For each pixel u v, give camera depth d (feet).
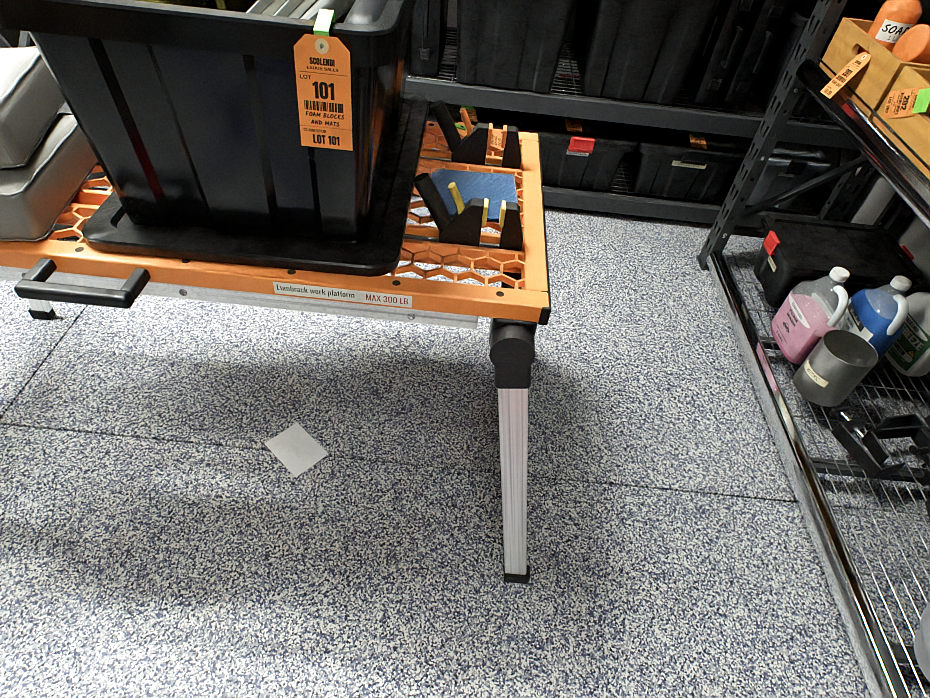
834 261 5.936
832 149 8.254
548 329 6.230
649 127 7.535
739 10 6.121
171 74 2.245
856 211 7.611
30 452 4.678
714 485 5.043
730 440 5.403
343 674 3.778
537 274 2.930
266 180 2.610
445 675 3.827
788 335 5.716
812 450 5.408
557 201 7.690
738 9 6.106
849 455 5.406
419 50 6.497
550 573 4.369
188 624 3.902
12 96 2.600
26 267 2.769
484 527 4.579
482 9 6.123
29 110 2.705
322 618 4.004
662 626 4.172
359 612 4.053
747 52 6.501
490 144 3.564
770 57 6.844
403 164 3.439
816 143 6.938
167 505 4.471
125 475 4.613
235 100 2.315
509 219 2.943
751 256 7.536
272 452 4.871
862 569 4.619
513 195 3.377
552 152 7.317
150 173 2.618
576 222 7.722
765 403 5.486
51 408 4.984
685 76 6.585
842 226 6.389
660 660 4.011
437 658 3.894
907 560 4.367
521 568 4.164
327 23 2.027
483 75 6.646
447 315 2.854
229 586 4.096
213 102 2.326
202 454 4.805
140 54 2.218
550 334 6.178
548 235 7.454
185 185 2.674
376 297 2.777
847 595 4.189
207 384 5.311
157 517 4.398
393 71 3.202
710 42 6.542
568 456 5.117
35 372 5.247
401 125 3.839
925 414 5.857
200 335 5.721
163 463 4.716
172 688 3.639
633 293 6.787
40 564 4.085
